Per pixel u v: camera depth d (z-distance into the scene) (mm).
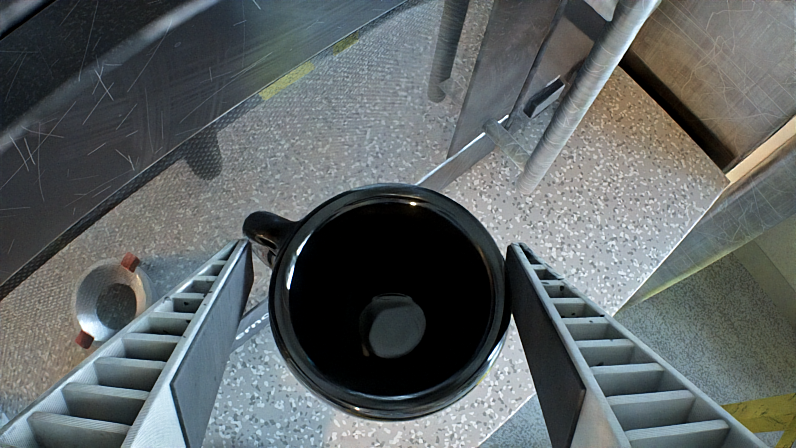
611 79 433
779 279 1265
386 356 187
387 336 190
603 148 410
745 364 1266
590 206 392
